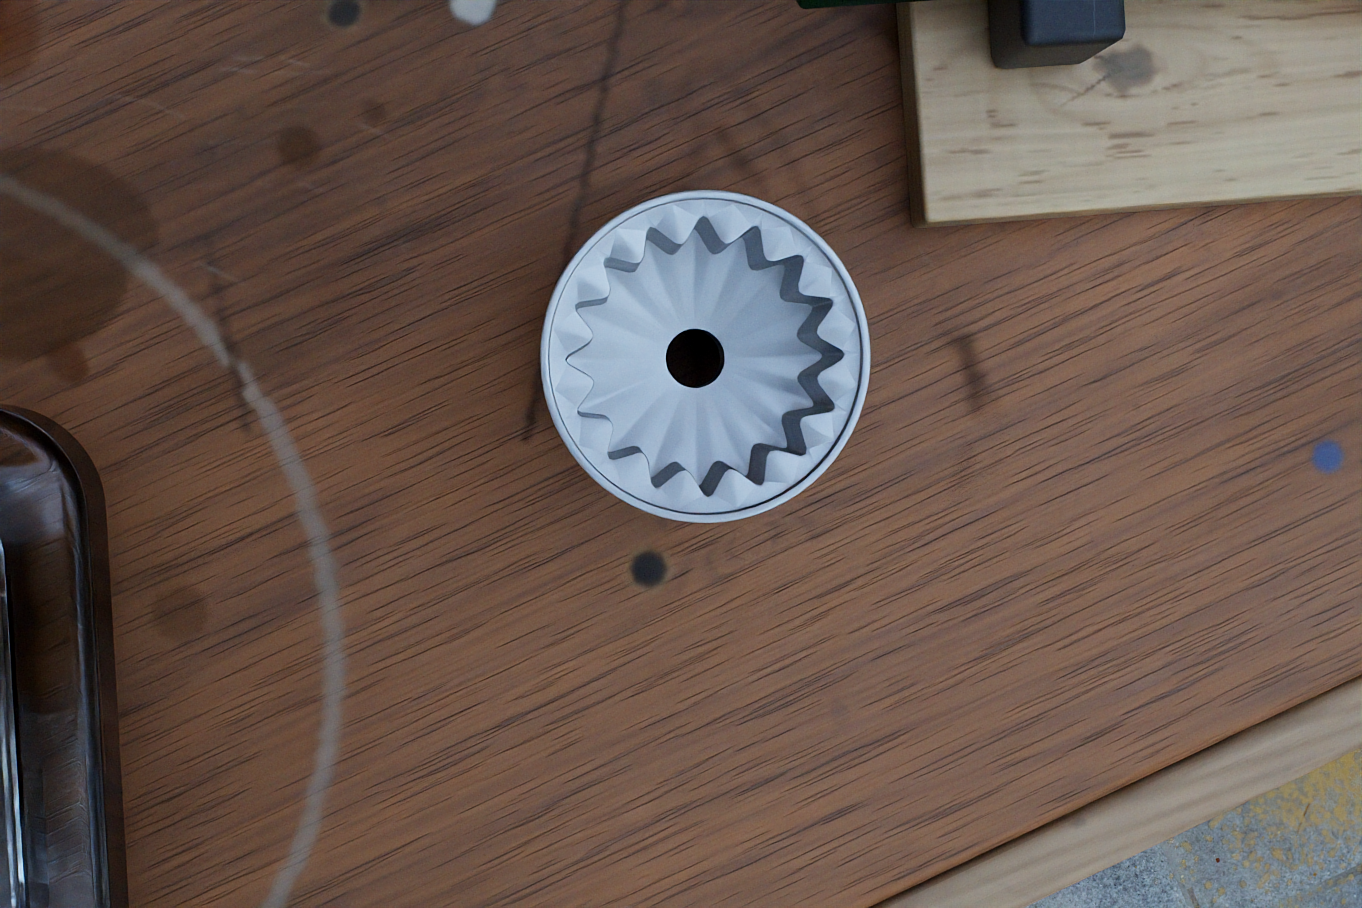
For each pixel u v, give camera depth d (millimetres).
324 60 292
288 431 294
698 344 298
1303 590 307
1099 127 288
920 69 286
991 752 305
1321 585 307
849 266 299
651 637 300
